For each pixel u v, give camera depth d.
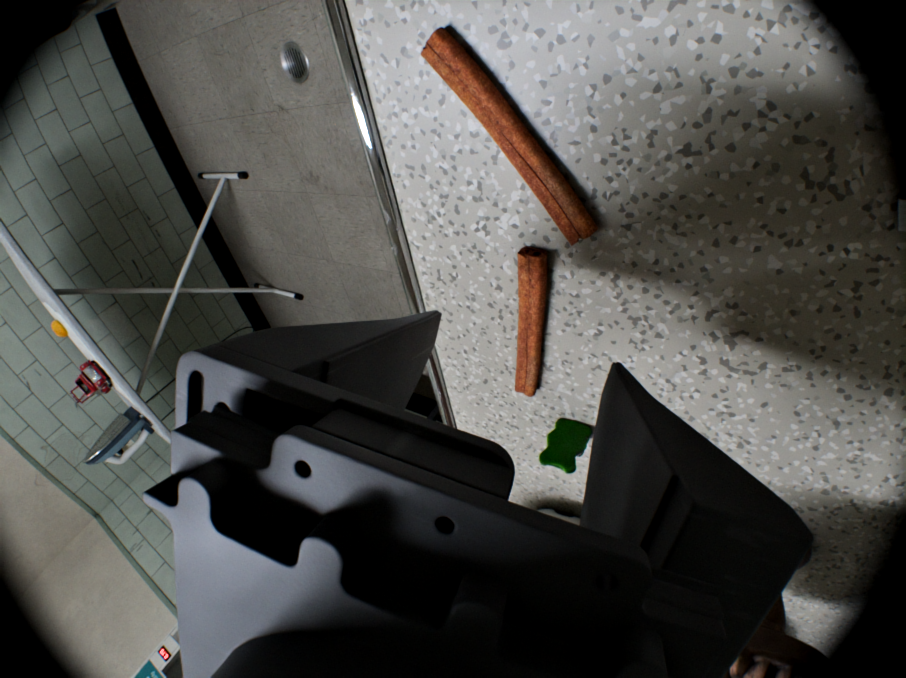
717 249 0.127
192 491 0.056
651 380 0.172
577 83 0.119
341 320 2.115
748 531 0.060
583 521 0.114
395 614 0.051
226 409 0.071
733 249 0.124
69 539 1.845
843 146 0.092
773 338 0.133
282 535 0.059
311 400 0.068
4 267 1.454
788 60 0.088
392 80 0.149
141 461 2.107
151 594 1.601
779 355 0.135
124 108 1.693
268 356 0.078
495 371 0.223
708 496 0.064
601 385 0.189
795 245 0.113
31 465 1.664
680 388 0.167
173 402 2.201
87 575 1.701
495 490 0.057
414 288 0.287
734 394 0.155
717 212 0.120
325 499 0.057
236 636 0.061
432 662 0.051
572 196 0.138
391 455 0.059
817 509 0.164
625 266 0.148
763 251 0.119
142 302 1.965
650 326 0.157
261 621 0.058
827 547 0.173
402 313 1.806
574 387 0.199
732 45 0.093
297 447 0.056
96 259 1.753
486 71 0.130
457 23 0.125
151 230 1.928
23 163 1.423
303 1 1.119
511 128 0.132
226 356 0.074
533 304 0.173
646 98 0.112
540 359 0.200
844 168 0.094
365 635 0.053
